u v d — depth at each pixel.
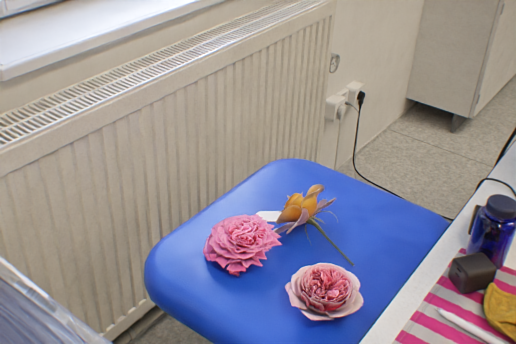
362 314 0.847
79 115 1.065
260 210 1.033
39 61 1.092
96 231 1.221
